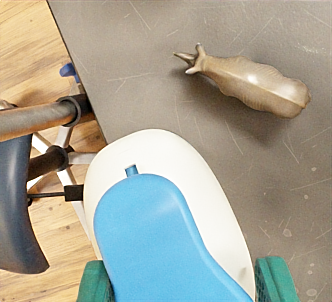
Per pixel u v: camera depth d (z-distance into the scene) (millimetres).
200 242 153
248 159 434
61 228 1393
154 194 157
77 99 464
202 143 443
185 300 151
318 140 414
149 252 154
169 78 439
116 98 458
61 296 1442
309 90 402
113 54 450
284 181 429
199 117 439
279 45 407
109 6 441
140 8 434
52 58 1290
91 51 455
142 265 154
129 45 444
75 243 1390
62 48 1276
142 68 445
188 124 443
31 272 833
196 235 153
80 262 1399
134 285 153
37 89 1322
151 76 444
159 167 183
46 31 1279
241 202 444
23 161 755
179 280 152
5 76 1342
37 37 1290
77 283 1417
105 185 186
